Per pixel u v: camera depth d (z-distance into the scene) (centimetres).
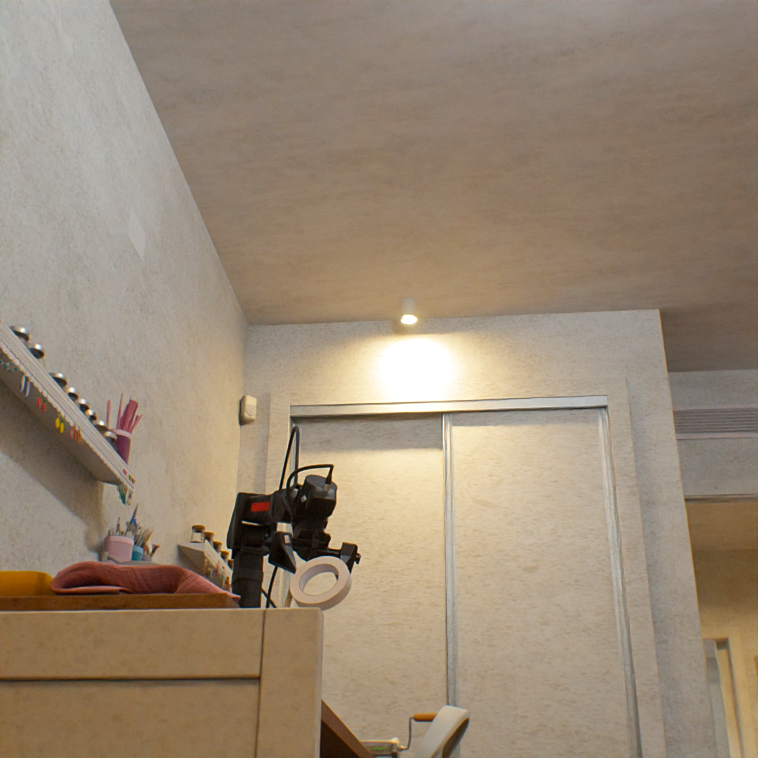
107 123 287.4
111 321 285.1
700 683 372.8
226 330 418.1
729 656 725.3
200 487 370.7
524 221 385.9
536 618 391.3
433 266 414.5
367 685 390.0
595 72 315.2
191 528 357.3
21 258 229.3
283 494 182.6
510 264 412.6
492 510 412.3
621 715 372.6
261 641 88.5
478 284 426.5
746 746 692.6
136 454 302.2
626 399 424.5
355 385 441.2
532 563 401.0
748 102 326.5
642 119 334.2
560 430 424.9
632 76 316.6
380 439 435.2
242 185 367.7
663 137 342.1
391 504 421.7
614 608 390.1
